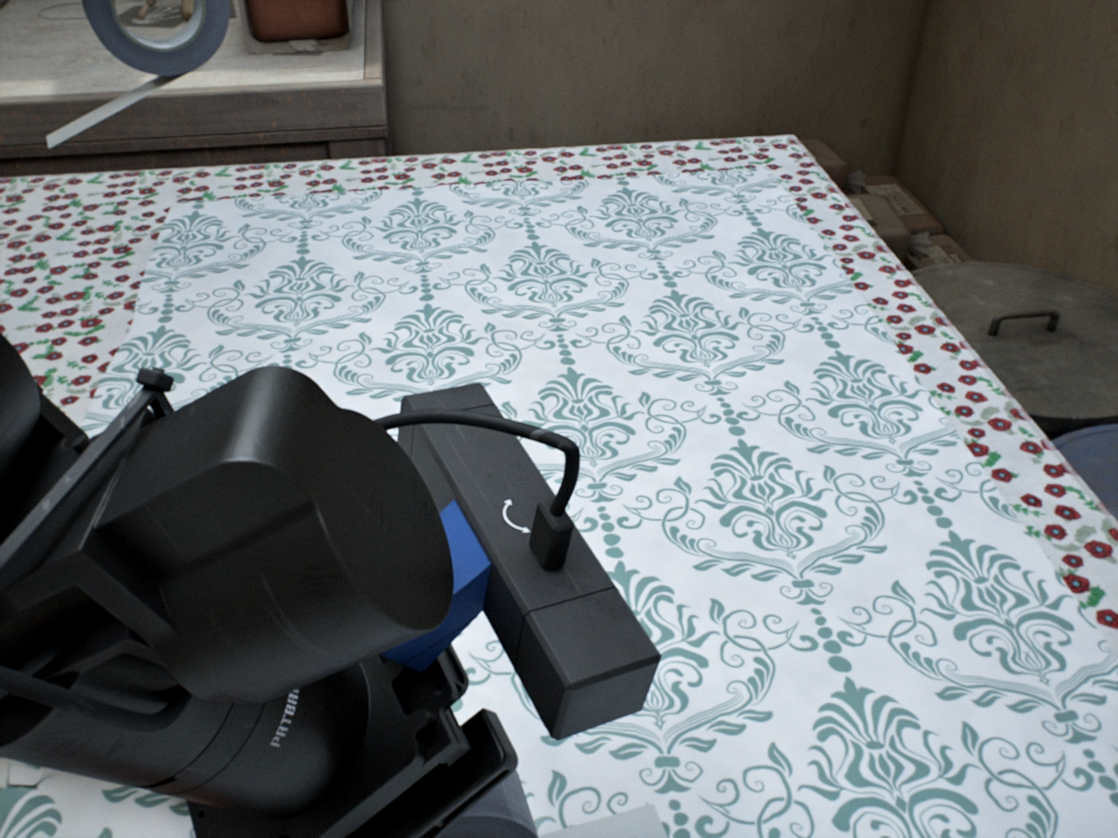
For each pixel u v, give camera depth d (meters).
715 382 0.755
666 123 2.568
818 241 0.932
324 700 0.304
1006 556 0.610
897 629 0.566
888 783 0.490
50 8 2.023
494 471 0.325
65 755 0.248
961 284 1.791
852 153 2.688
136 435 0.246
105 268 0.895
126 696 0.247
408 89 2.428
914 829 0.471
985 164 2.287
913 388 0.749
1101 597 0.586
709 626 0.568
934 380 0.758
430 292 0.856
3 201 1.003
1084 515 0.641
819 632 0.564
